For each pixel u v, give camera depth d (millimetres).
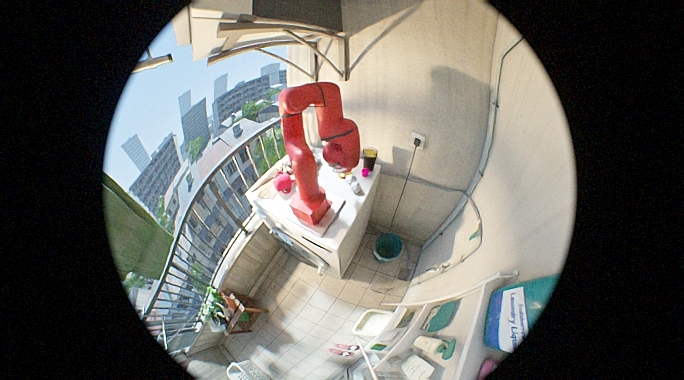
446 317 128
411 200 1005
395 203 1108
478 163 486
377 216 1324
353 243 869
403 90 537
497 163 226
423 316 238
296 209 542
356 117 795
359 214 666
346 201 666
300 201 556
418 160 778
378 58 443
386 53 390
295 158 418
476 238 353
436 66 279
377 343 296
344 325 742
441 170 720
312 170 455
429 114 551
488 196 328
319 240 537
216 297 269
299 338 537
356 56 482
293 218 590
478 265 210
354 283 1089
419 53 271
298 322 733
